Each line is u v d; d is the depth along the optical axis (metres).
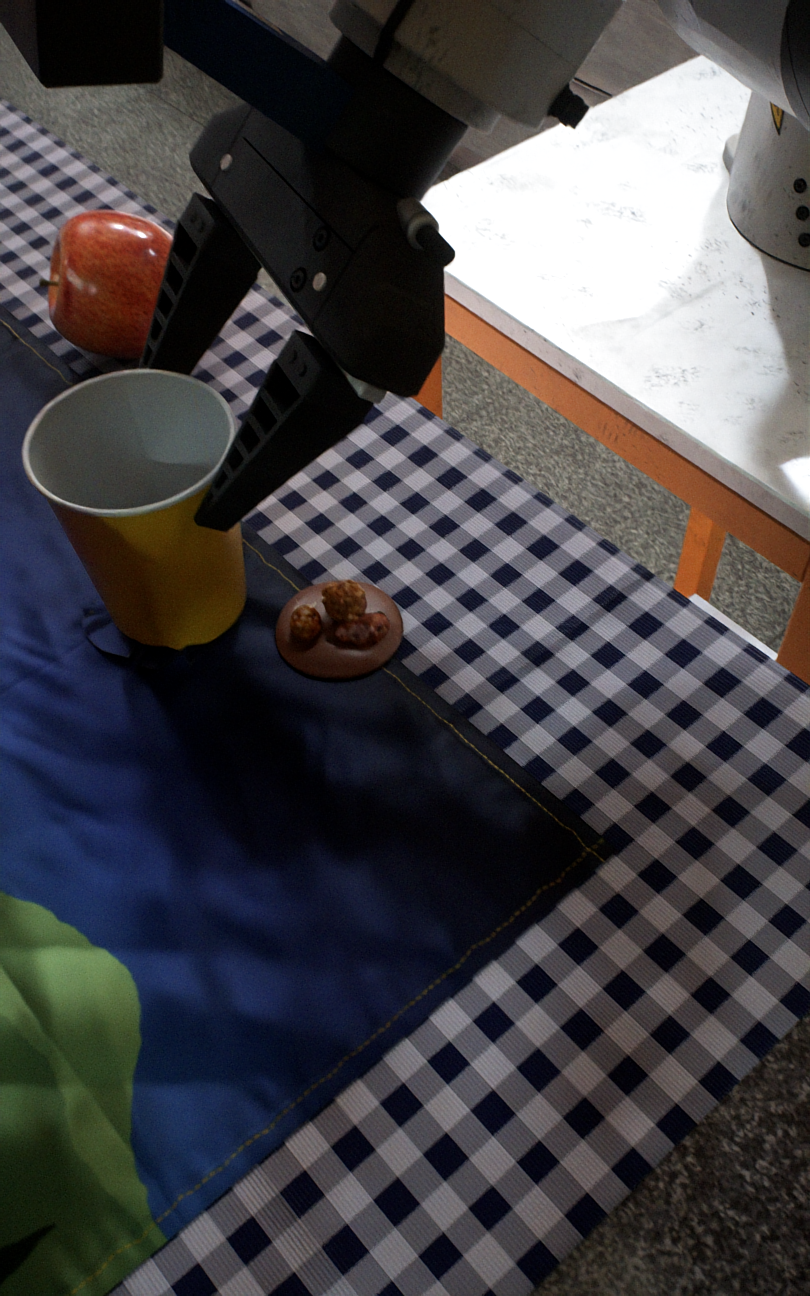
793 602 1.620
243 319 0.633
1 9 0.302
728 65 0.385
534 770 0.457
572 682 0.481
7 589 0.523
